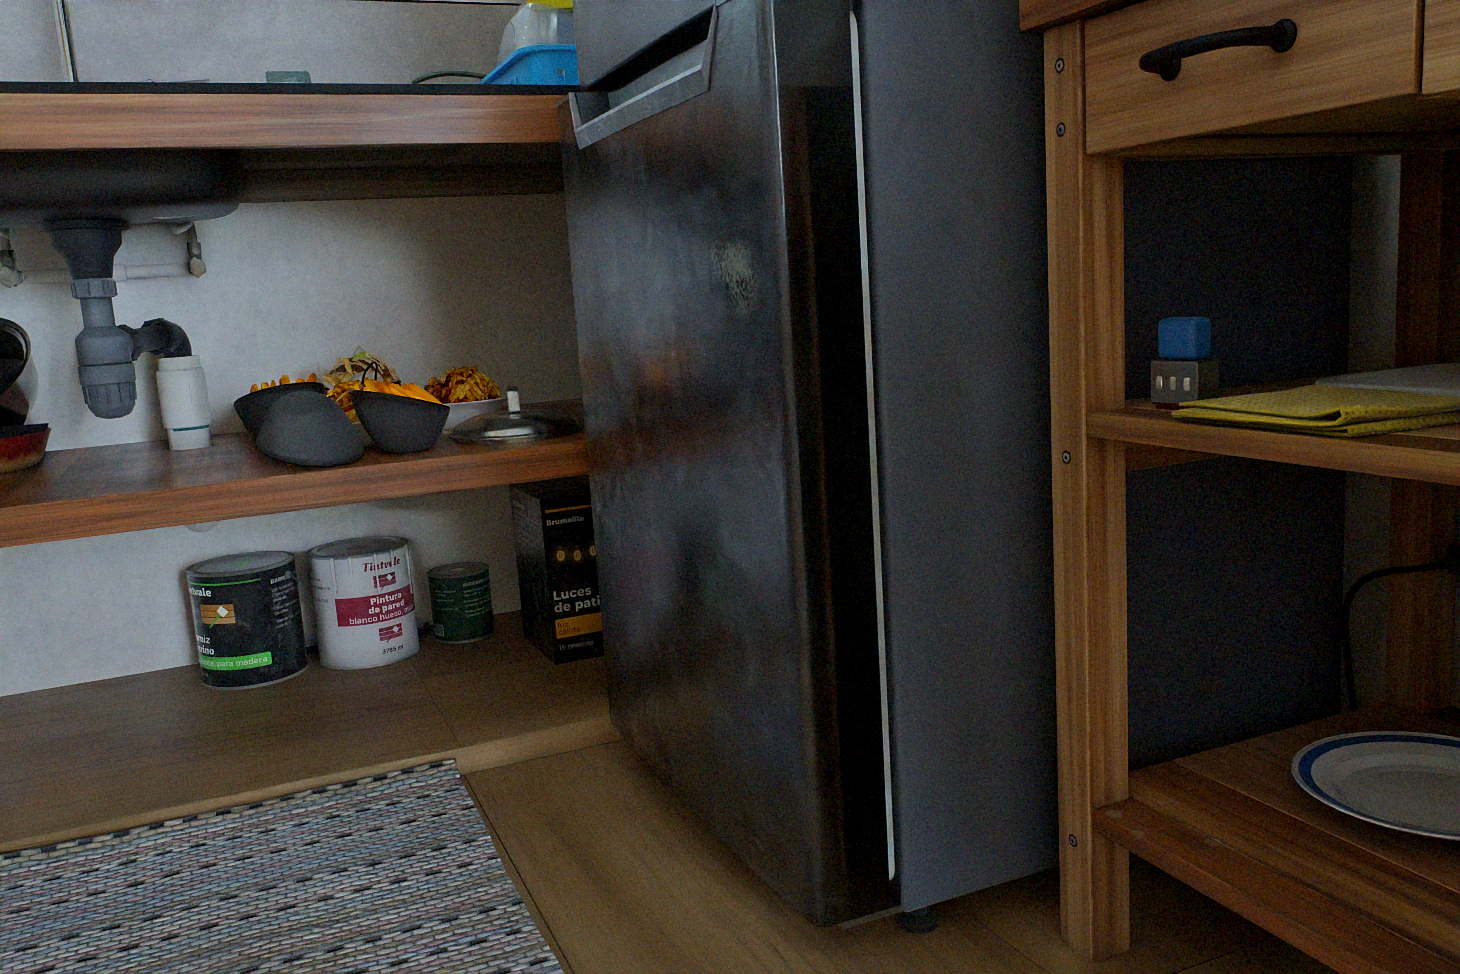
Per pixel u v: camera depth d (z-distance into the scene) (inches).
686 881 50.02
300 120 54.64
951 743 42.73
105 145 51.67
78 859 54.61
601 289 53.84
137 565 78.54
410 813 57.56
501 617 87.51
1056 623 41.62
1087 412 38.95
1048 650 43.95
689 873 50.69
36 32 72.07
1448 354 45.52
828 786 40.87
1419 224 45.15
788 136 37.15
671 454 47.86
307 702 71.26
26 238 73.65
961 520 41.64
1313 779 40.53
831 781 40.89
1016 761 44.03
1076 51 37.07
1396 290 48.70
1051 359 40.06
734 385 41.43
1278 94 30.58
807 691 40.08
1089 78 36.85
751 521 41.62
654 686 53.87
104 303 61.46
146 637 79.33
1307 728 46.88
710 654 46.73
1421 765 42.20
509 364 86.67
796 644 39.88
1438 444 28.54
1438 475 27.78
